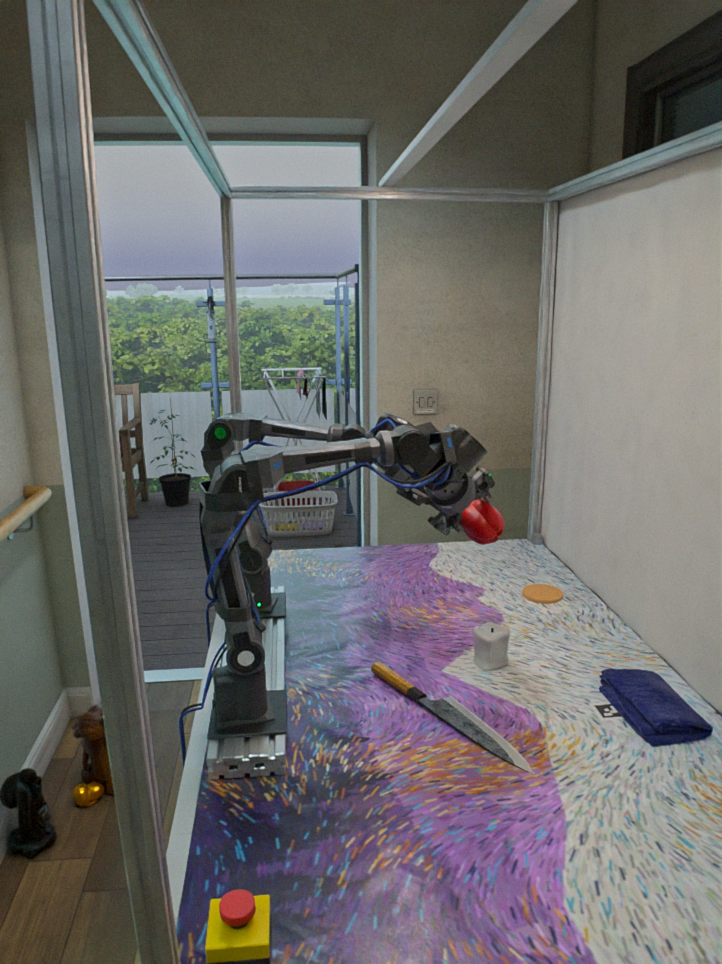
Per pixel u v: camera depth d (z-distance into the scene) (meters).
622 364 1.545
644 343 1.444
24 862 1.872
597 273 1.646
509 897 0.843
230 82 2.084
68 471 2.396
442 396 2.422
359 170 2.439
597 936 0.785
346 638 1.514
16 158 2.066
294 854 0.916
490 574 1.857
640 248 1.439
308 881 0.871
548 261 1.887
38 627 2.311
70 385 0.479
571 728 1.185
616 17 2.025
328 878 0.876
